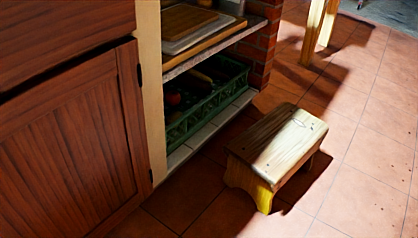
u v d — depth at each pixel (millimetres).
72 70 433
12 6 306
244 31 958
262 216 909
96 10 421
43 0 339
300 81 1586
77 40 417
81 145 523
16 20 319
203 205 932
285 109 1023
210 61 1343
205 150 1131
